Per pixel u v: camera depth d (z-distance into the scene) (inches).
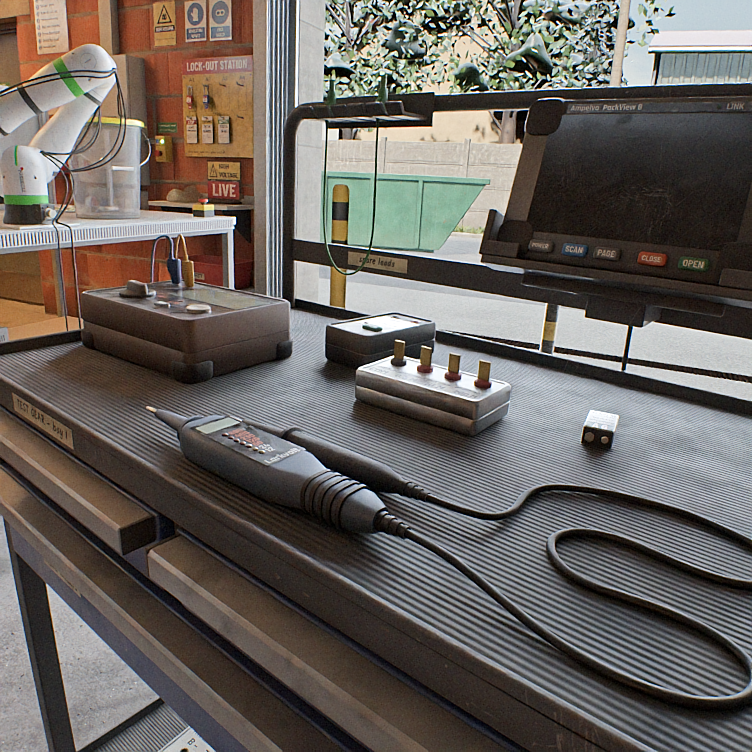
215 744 18.59
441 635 11.20
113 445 18.30
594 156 22.93
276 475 15.28
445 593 12.62
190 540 16.69
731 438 21.50
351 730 11.91
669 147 21.31
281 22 116.60
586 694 10.15
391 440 20.03
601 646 11.28
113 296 27.76
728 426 22.64
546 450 19.83
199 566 15.60
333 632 13.47
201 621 18.03
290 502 15.25
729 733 9.42
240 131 132.12
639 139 21.97
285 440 17.00
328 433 20.34
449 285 31.34
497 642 11.29
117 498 18.63
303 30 121.24
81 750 35.42
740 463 19.47
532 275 25.02
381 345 26.97
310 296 143.03
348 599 12.55
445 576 13.18
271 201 124.43
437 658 11.24
